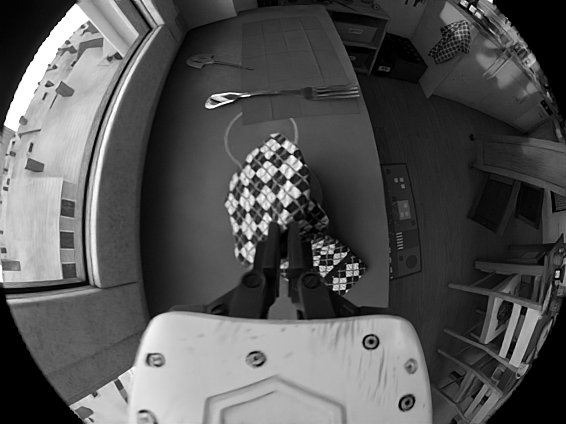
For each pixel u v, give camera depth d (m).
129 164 0.187
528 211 0.726
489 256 0.947
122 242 0.171
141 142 0.206
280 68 0.240
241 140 0.228
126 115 0.168
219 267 0.211
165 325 0.051
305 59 0.240
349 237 0.206
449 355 0.747
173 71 0.260
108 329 0.115
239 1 0.278
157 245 0.219
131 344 0.154
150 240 0.221
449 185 1.053
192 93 0.246
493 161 0.772
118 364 0.115
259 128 0.229
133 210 0.196
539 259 0.462
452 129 1.101
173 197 0.225
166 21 0.179
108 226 0.151
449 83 0.879
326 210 0.212
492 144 0.749
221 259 0.212
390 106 1.151
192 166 0.229
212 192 0.222
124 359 0.129
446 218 1.028
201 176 0.226
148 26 0.167
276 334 0.052
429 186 1.064
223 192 0.221
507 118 0.902
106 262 0.140
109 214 0.153
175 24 0.207
